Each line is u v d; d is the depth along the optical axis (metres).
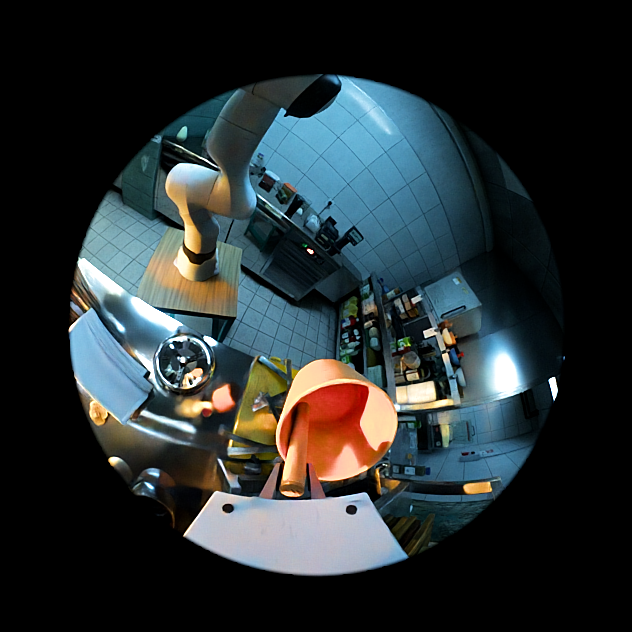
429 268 1.795
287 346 1.605
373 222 1.468
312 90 0.066
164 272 0.388
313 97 0.077
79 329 0.085
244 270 1.559
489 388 0.885
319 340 2.005
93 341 0.114
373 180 1.105
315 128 0.759
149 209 0.773
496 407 1.364
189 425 0.276
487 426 1.344
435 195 1.051
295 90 0.065
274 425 0.417
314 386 0.123
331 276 1.840
